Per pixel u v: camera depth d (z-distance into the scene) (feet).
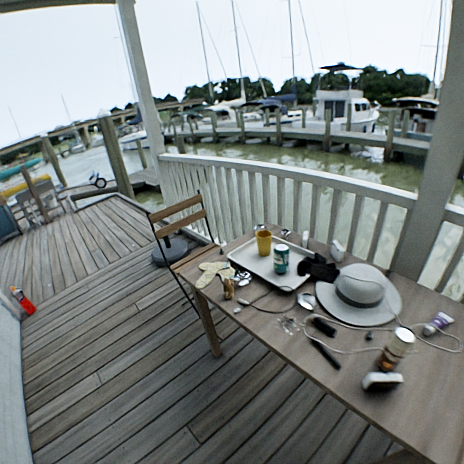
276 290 2.903
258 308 2.681
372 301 2.351
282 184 4.389
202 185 6.503
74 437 3.501
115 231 10.681
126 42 5.290
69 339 5.536
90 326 5.868
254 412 3.788
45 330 5.866
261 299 2.812
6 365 4.227
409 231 2.803
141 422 3.773
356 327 2.291
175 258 7.591
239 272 3.212
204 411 3.892
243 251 3.648
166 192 8.377
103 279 7.589
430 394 1.574
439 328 1.989
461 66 1.442
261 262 3.379
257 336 2.404
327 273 2.919
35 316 6.396
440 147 2.019
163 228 4.699
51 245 10.697
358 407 1.651
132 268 7.900
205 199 6.761
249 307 2.733
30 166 21.114
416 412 1.495
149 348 5.152
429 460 1.200
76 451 3.289
